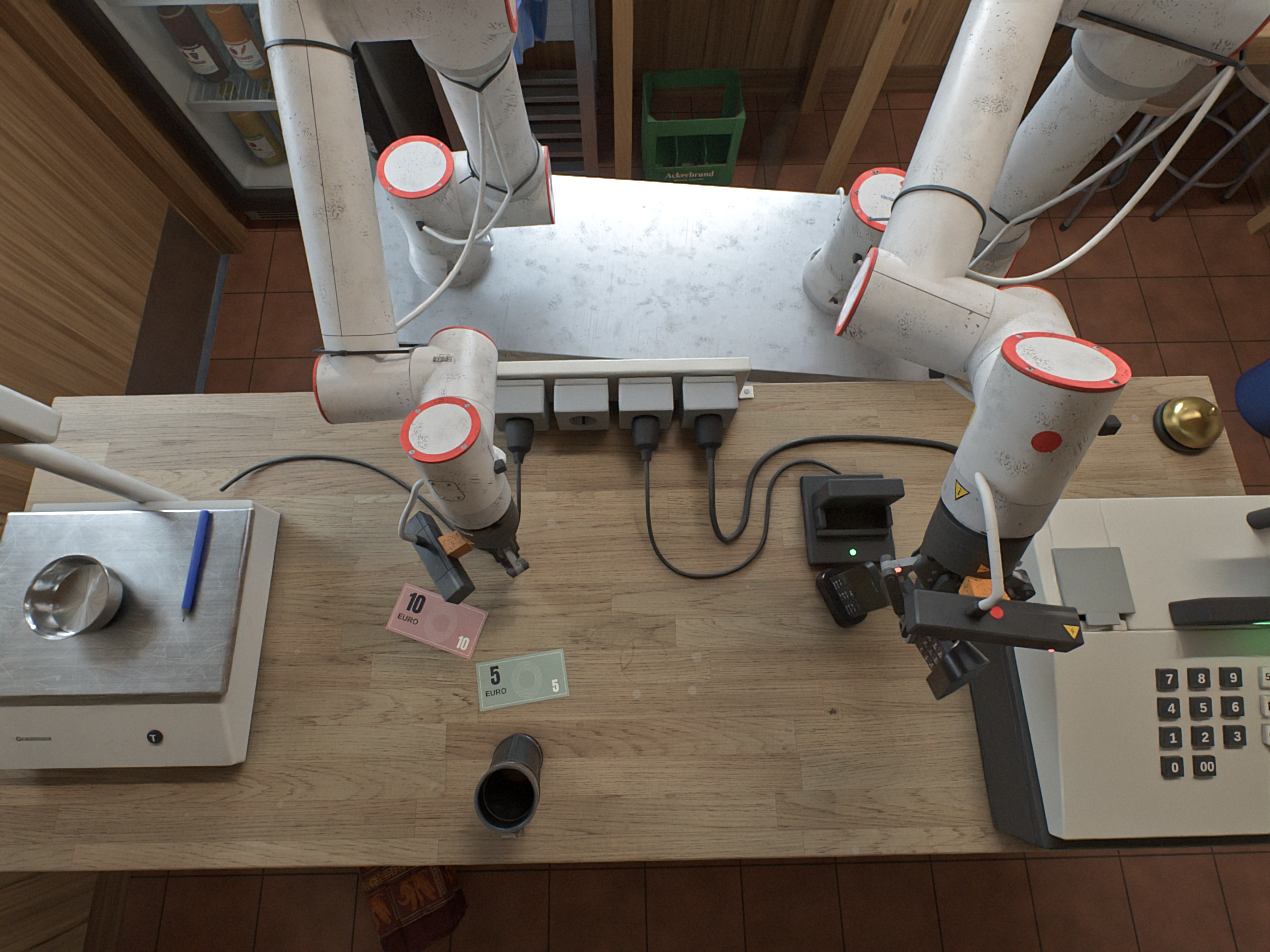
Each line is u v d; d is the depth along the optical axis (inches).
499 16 23.55
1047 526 28.78
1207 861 63.01
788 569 35.56
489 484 26.35
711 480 34.89
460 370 26.51
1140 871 62.78
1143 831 26.94
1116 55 24.27
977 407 18.97
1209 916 61.61
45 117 57.84
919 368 43.22
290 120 23.85
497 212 36.94
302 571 35.58
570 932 61.38
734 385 35.03
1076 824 26.95
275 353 79.82
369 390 26.65
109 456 37.61
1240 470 75.03
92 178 63.00
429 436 24.35
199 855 31.43
